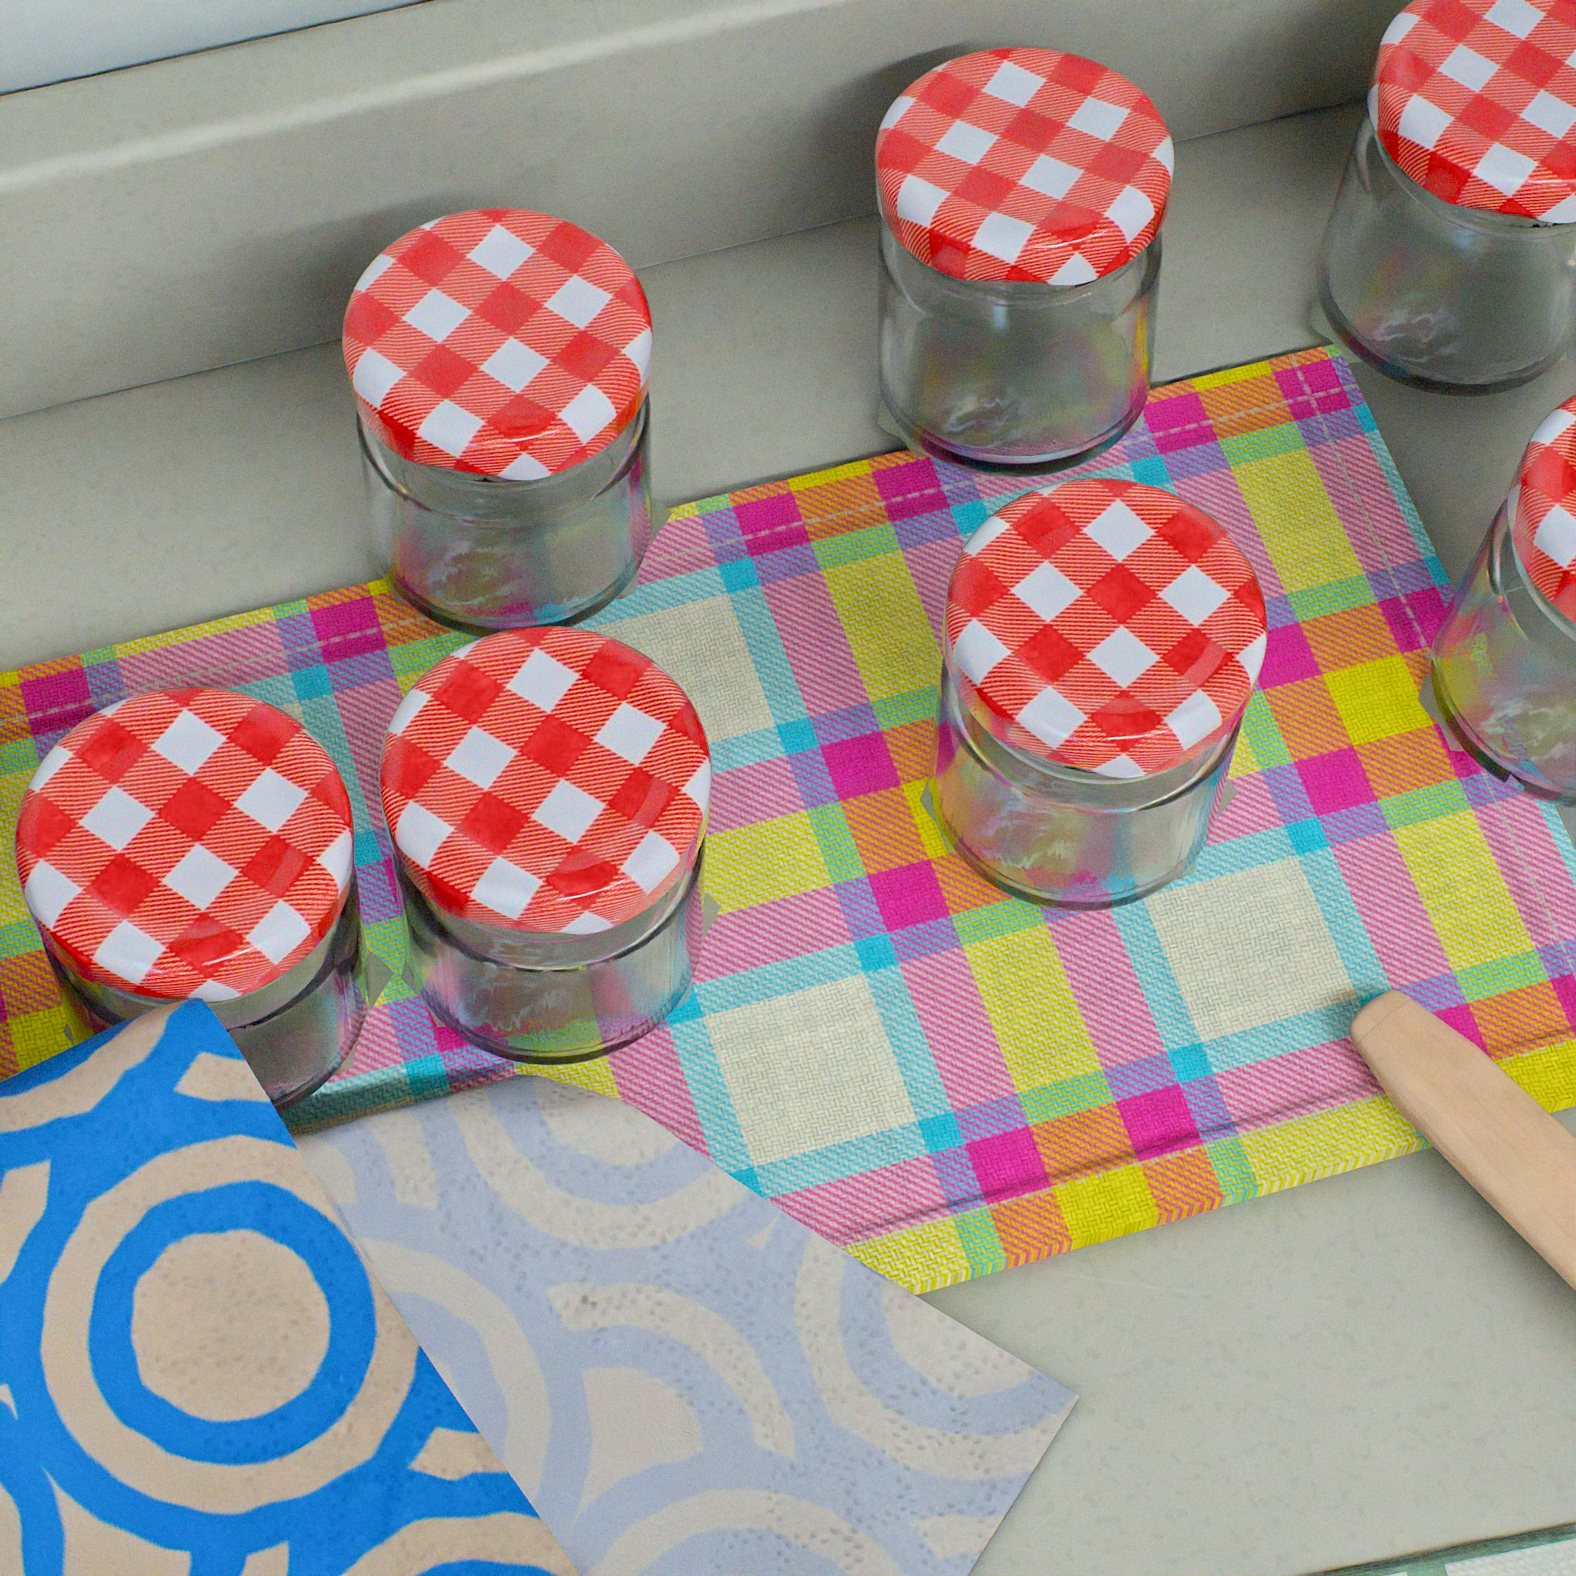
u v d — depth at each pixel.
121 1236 0.505
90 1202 0.502
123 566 0.609
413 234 0.570
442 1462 0.504
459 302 0.564
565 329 0.561
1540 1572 0.531
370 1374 0.509
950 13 0.606
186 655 0.596
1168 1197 0.555
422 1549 0.500
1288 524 0.614
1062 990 0.572
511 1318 0.540
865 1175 0.556
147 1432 0.506
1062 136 0.584
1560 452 0.555
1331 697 0.598
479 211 0.572
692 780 0.524
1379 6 0.639
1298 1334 0.550
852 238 0.645
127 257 0.595
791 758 0.590
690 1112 0.560
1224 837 0.585
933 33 0.609
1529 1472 0.540
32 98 0.579
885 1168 0.557
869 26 0.602
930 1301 0.551
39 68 0.585
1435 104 0.587
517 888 0.515
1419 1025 0.562
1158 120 0.585
